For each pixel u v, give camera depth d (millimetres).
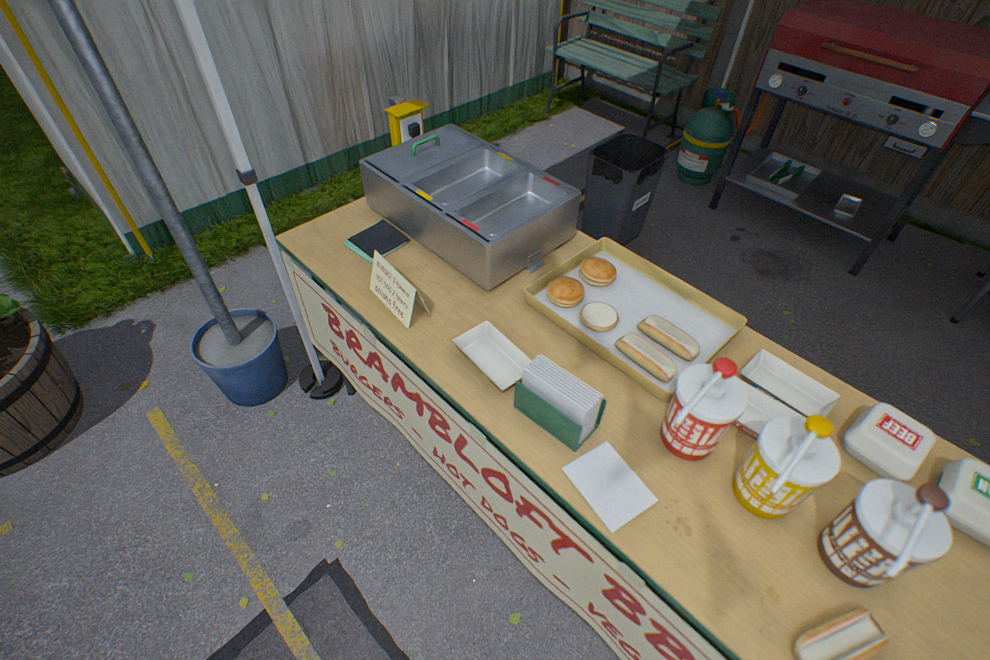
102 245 2715
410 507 1792
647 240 2870
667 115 3873
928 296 2612
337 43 2775
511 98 3931
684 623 892
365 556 1676
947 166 2835
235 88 2538
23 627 1514
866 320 2483
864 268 2752
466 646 1511
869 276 2708
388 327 1306
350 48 2839
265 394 2030
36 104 2187
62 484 1816
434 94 3400
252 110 2650
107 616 1539
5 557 1645
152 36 2190
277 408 2054
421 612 1569
